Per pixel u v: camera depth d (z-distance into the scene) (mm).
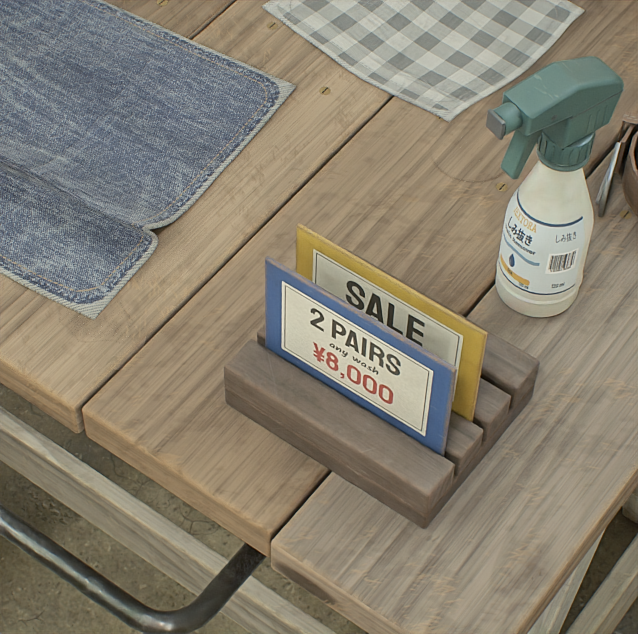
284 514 1022
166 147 1194
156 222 1137
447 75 1241
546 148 1006
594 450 1052
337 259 992
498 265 1109
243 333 1101
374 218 1161
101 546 1825
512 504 1028
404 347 951
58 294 1114
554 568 1003
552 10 1282
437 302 1068
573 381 1083
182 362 1086
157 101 1220
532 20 1276
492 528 1018
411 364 958
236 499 1027
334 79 1238
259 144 1199
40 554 1072
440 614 984
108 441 1072
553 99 953
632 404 1073
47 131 1201
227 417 1062
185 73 1236
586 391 1078
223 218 1158
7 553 1818
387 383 987
